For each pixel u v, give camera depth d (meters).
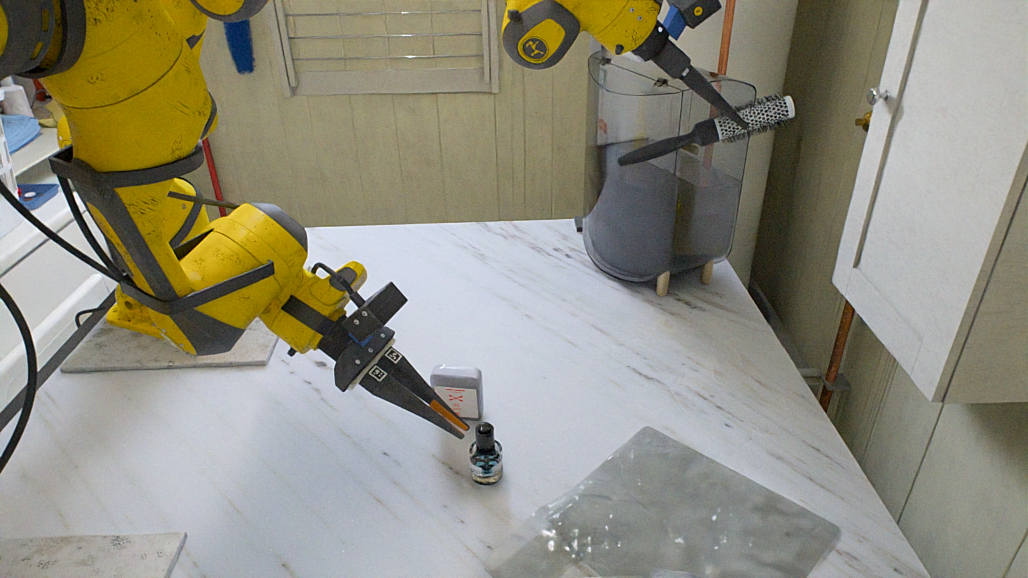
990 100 1.000
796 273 2.227
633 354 1.114
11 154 1.784
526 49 0.914
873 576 0.751
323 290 0.824
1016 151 0.939
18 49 0.416
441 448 0.935
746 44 1.699
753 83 1.762
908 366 1.214
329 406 1.015
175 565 0.778
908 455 1.606
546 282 1.321
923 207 1.171
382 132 2.481
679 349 1.124
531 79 2.394
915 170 1.192
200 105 0.580
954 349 1.094
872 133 1.317
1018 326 1.070
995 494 1.313
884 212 1.296
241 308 0.721
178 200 1.085
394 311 0.807
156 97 0.537
